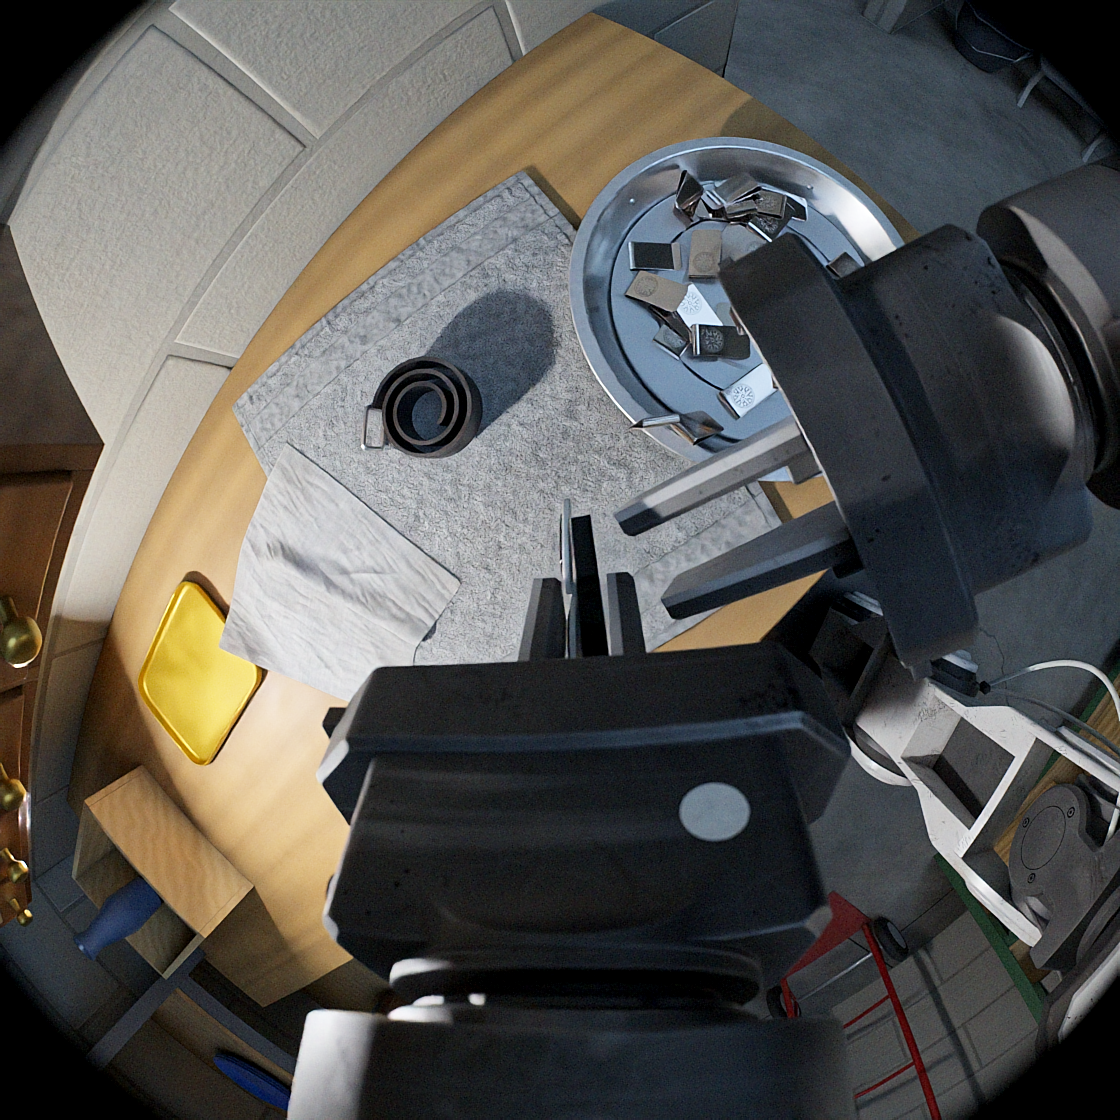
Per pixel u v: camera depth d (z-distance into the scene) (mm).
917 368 94
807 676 110
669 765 90
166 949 553
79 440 131
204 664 521
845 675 848
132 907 497
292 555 476
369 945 68
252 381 469
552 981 58
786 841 72
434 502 457
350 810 112
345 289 445
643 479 432
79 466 136
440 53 324
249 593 500
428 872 75
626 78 379
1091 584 1068
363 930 65
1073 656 1105
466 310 430
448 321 434
